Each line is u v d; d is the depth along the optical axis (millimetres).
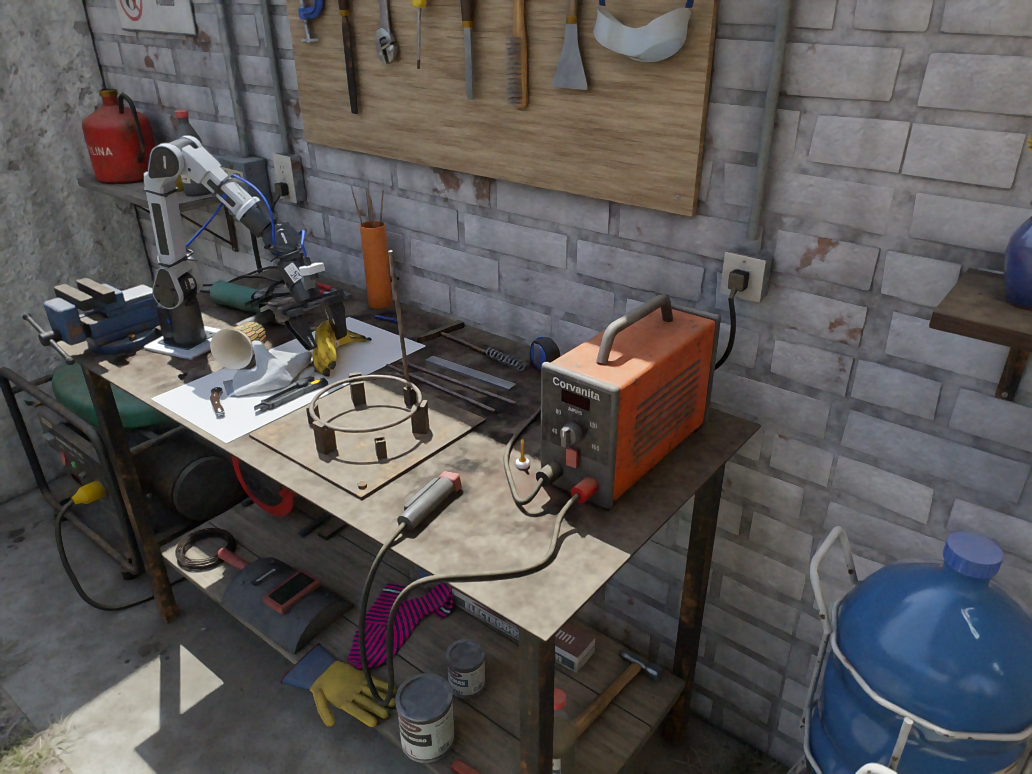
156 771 1740
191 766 1750
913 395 1230
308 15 1709
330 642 1780
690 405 1302
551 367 1132
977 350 1147
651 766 1741
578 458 1167
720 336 1411
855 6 1078
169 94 2256
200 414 1445
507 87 1470
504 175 1557
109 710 1883
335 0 1665
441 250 1787
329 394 1512
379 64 1656
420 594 1912
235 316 1849
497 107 1503
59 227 2489
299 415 1430
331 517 2180
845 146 1152
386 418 1419
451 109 1578
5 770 1746
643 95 1302
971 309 976
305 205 2057
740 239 1313
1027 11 959
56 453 2700
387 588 1926
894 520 1339
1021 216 1046
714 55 1222
